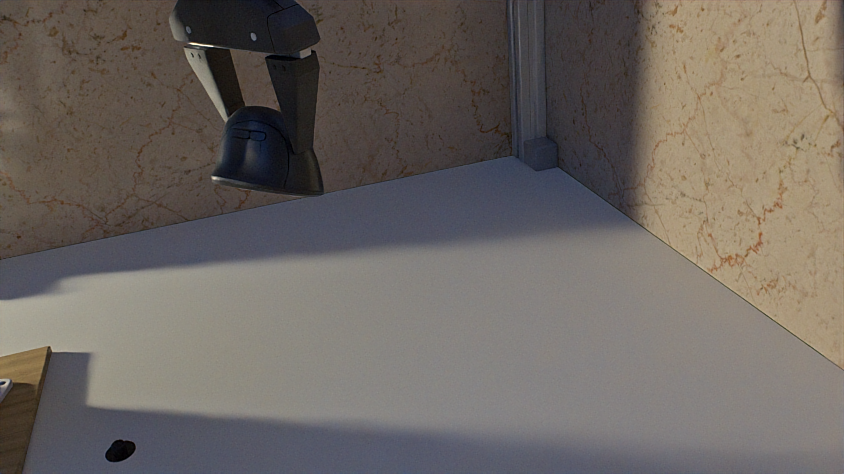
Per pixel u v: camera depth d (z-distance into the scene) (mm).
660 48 780
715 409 598
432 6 1011
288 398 661
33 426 659
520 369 667
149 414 659
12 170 936
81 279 903
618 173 920
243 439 618
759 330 687
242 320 785
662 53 779
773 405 596
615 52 867
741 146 691
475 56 1059
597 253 843
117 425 649
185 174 1003
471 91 1079
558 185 1023
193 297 838
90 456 617
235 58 962
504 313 751
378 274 847
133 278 893
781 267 674
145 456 610
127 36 913
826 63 576
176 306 824
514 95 1086
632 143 874
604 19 875
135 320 805
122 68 926
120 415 661
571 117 1010
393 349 713
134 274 902
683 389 623
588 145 980
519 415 613
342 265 874
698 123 745
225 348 741
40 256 972
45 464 613
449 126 1091
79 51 904
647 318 720
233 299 826
